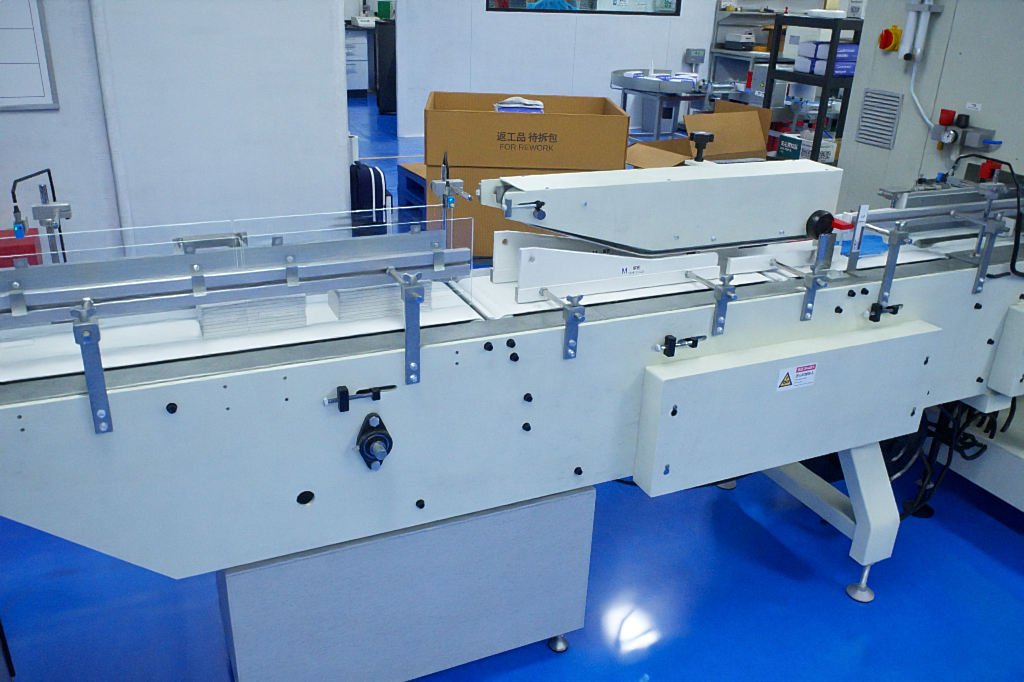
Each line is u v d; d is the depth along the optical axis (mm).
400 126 8177
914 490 2667
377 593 1649
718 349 1776
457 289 1743
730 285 1708
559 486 1734
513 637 1854
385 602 1666
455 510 1644
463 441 1590
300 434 1441
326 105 3134
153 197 3002
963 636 2059
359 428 1485
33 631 1958
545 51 8511
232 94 2983
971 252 2141
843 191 2935
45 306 1313
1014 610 2153
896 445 2334
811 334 1879
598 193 1661
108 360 1361
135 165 2937
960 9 2437
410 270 1542
